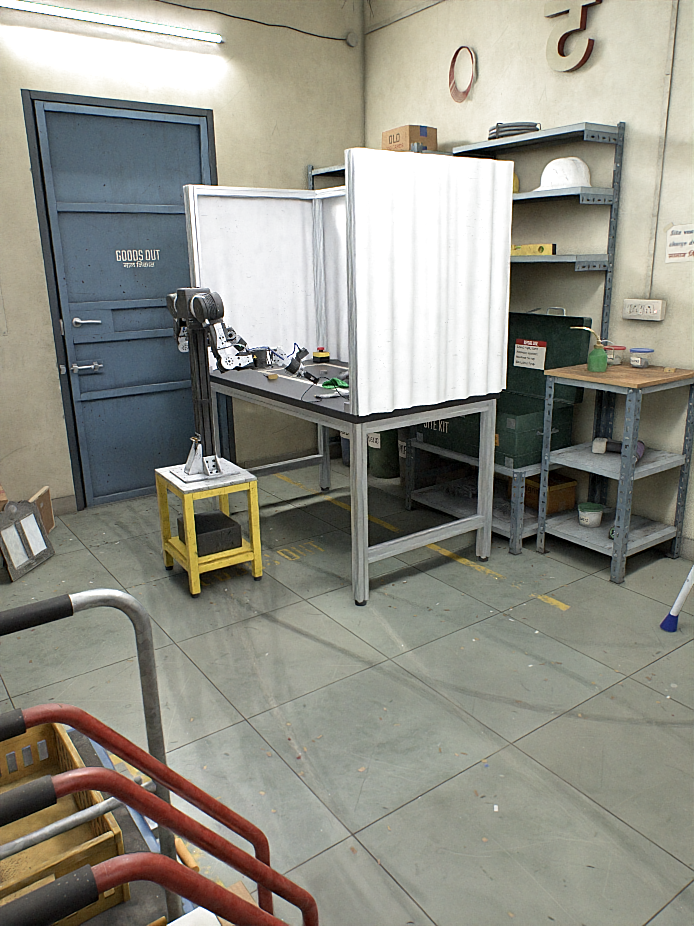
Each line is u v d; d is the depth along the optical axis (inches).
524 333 144.30
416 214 100.34
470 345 112.60
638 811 70.07
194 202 135.16
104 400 156.71
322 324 158.32
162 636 104.34
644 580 119.23
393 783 74.40
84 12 137.00
